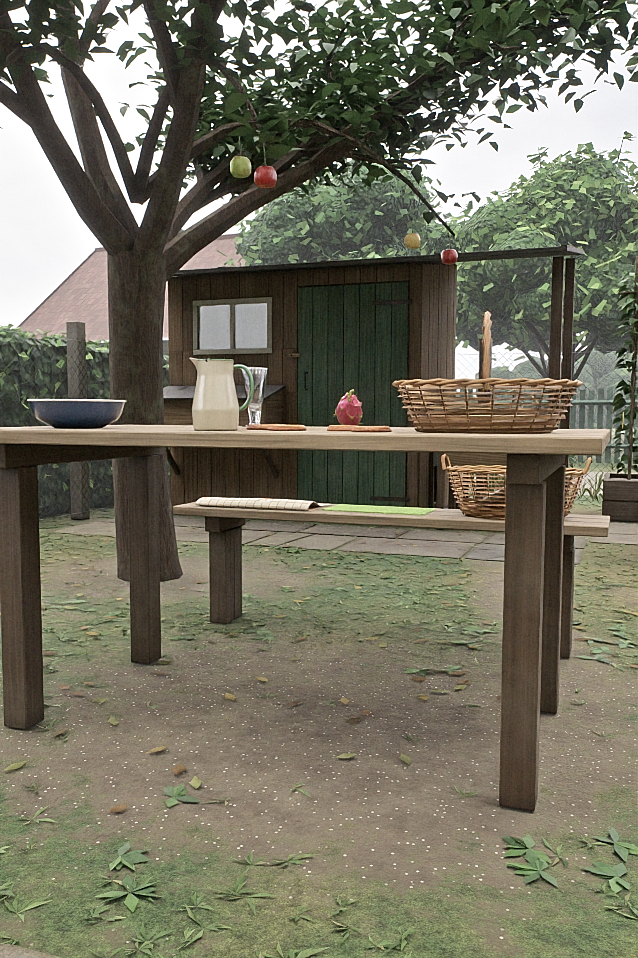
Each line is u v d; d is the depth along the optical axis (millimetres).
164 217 3641
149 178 3805
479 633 2985
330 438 1645
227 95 4748
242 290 6267
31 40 2906
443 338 6534
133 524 2575
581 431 1952
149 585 2579
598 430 2070
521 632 1628
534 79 3767
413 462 5930
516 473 1566
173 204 3618
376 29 4520
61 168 3489
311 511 2895
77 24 3168
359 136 3748
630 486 6024
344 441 1636
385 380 5937
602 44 3796
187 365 6480
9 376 5263
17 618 2045
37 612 2087
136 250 3743
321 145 4455
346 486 6106
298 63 4427
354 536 5313
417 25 4077
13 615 2048
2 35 3185
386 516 2768
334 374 6061
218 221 4019
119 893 1369
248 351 6276
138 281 3763
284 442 1680
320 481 6172
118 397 3844
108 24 3178
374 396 5978
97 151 3799
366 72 4154
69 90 3799
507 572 1627
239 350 6301
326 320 6049
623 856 1490
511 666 1640
